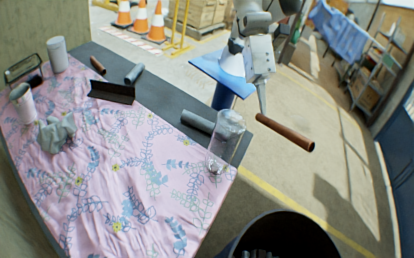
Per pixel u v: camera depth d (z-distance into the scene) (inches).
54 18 32.27
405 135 60.22
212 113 25.24
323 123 81.61
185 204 16.37
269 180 52.11
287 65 117.52
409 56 59.36
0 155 19.62
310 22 166.39
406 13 64.86
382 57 73.81
